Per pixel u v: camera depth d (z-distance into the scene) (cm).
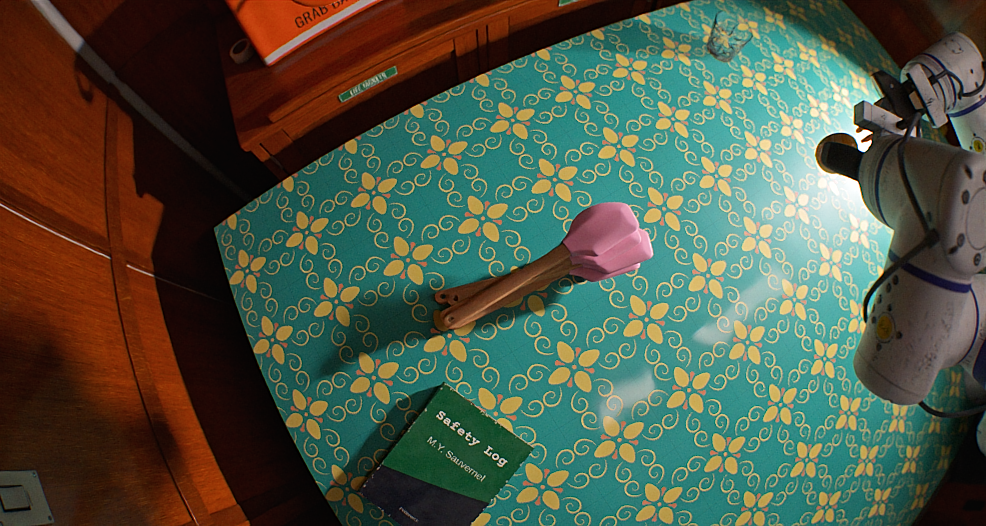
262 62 69.4
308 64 68.9
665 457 55.6
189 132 98.6
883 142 29.8
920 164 22.9
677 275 63.1
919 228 23.1
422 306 61.2
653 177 67.5
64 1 37.7
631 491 54.3
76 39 47.1
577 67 73.3
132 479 34.5
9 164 27.4
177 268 75.4
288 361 58.4
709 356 59.8
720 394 58.2
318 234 63.9
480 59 85.6
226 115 104.1
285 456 80.3
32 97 33.6
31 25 30.5
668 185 67.2
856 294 62.6
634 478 54.8
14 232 27.5
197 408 59.7
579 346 60.1
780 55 77.5
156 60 71.4
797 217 66.4
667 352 59.9
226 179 125.2
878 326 27.7
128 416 40.7
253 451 69.6
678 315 61.4
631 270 60.0
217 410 65.7
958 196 18.1
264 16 58.7
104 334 43.3
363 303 61.2
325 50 69.8
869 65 80.2
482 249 63.7
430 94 88.4
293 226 64.2
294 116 66.7
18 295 26.1
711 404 57.8
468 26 71.8
